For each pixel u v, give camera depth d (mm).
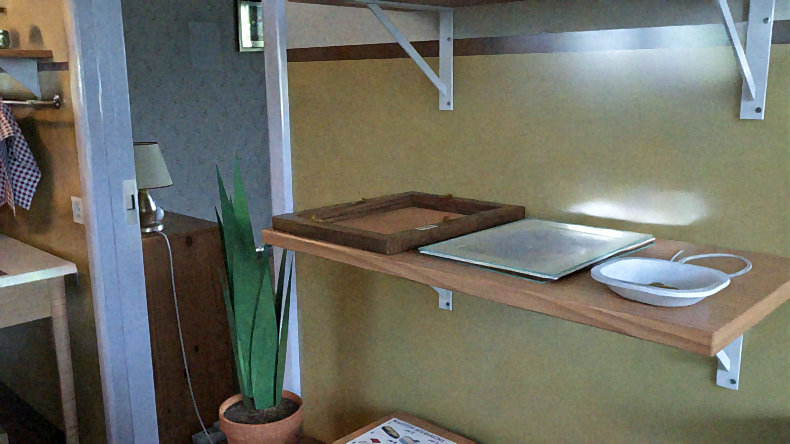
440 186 1120
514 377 1076
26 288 2113
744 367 835
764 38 761
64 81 2061
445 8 1034
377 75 1178
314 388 1439
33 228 2432
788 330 795
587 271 734
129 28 4401
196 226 2602
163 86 4615
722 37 795
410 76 1128
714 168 823
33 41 2175
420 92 1118
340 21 1219
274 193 1405
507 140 1018
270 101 1367
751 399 835
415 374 1227
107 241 2078
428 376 1205
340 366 1369
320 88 1283
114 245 2092
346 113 1245
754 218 801
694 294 587
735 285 680
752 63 773
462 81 1057
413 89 1128
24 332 2675
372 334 1289
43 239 2381
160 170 2463
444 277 740
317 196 1337
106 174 2049
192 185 4865
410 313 1212
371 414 1326
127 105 2066
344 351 1353
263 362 1214
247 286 1178
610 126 905
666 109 852
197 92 4798
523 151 1002
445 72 1071
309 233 900
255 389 1228
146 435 2256
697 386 878
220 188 1122
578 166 945
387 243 804
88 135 2002
